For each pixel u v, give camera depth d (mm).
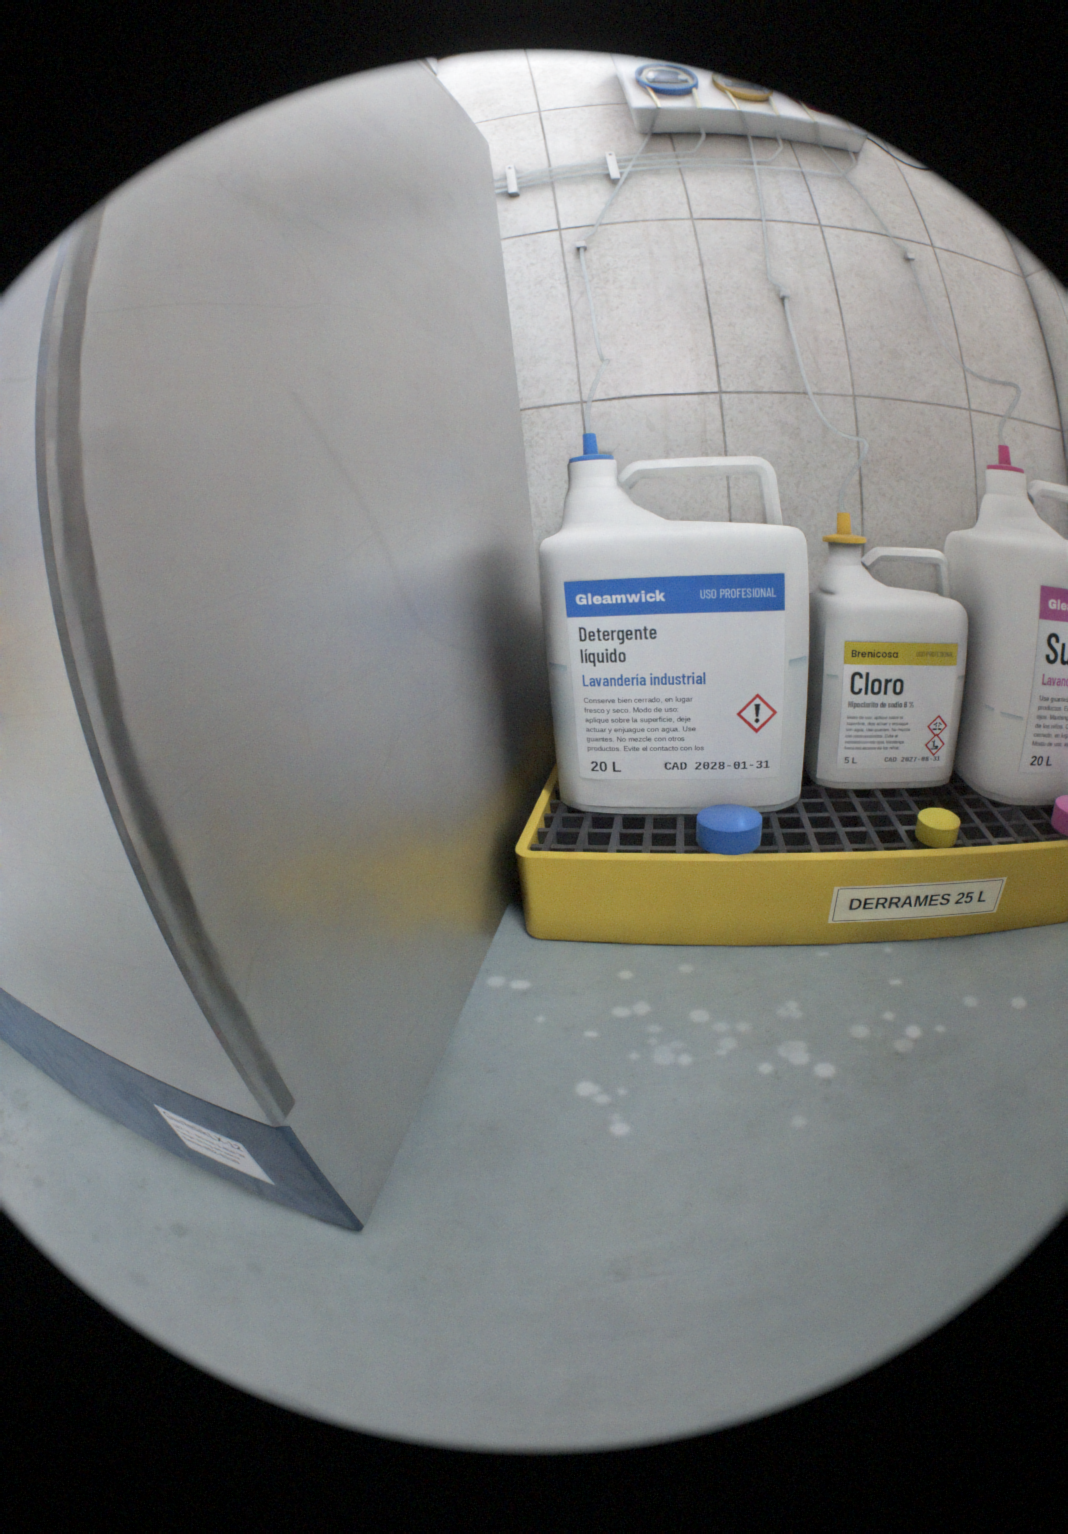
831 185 514
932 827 502
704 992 523
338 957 312
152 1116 304
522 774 704
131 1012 232
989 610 522
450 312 459
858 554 581
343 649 326
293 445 266
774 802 608
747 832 536
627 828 654
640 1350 220
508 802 646
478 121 569
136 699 184
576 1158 375
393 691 387
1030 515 483
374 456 350
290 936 271
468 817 524
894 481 704
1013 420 603
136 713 184
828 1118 366
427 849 437
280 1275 272
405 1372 207
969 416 628
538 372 760
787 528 524
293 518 273
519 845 606
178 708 205
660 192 596
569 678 608
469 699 530
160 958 200
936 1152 304
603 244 655
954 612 537
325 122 205
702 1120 391
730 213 589
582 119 544
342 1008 311
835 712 612
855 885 518
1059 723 487
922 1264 218
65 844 191
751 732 580
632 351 720
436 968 445
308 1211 298
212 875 221
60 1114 371
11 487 133
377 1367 208
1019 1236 192
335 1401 171
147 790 189
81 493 148
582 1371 209
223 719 231
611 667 587
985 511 526
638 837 617
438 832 458
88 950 220
